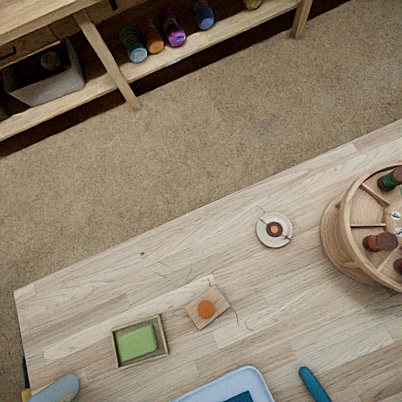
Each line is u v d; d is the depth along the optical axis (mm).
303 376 530
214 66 1810
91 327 629
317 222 626
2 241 1669
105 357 607
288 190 654
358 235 466
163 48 1604
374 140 660
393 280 441
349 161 654
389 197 477
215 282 620
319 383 521
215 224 655
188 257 643
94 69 1631
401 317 555
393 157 643
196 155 1652
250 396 545
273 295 596
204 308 548
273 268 611
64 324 639
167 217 1571
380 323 556
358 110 1594
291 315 581
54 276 673
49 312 651
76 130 1817
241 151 1620
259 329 582
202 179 1605
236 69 1781
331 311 573
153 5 1707
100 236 1593
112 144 1751
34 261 1606
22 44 1145
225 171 1600
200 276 628
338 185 642
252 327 585
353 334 557
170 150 1684
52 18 1065
